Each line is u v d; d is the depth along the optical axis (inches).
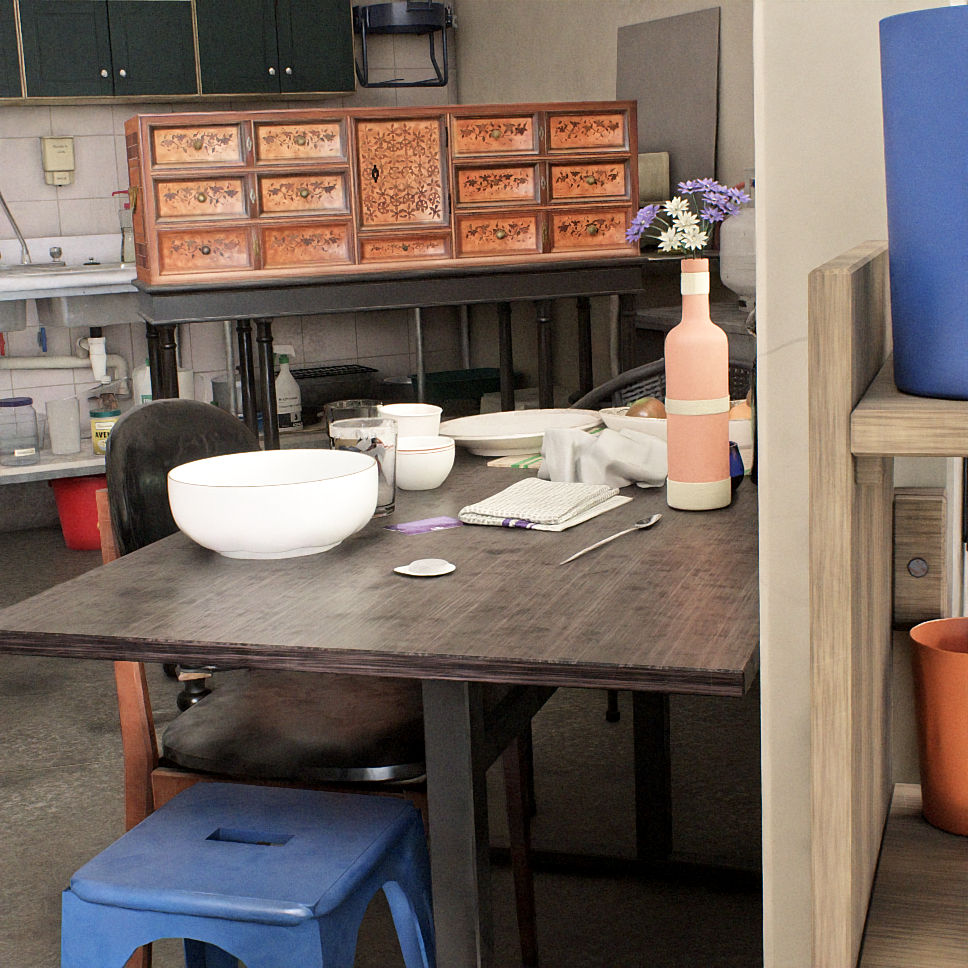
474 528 74.53
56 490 203.79
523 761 89.17
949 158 26.50
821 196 37.54
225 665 57.57
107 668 152.98
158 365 143.93
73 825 114.96
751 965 90.43
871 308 30.56
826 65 36.95
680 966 90.67
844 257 30.00
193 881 62.74
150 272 131.19
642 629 56.76
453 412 222.88
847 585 27.56
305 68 213.62
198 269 132.35
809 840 40.66
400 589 63.87
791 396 38.66
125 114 216.96
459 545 71.17
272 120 131.93
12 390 216.17
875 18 36.42
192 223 131.41
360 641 56.81
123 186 218.29
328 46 214.50
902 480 38.21
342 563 68.73
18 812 117.86
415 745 76.48
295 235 134.37
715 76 174.74
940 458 37.84
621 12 192.17
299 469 76.79
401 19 214.00
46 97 200.13
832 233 37.62
